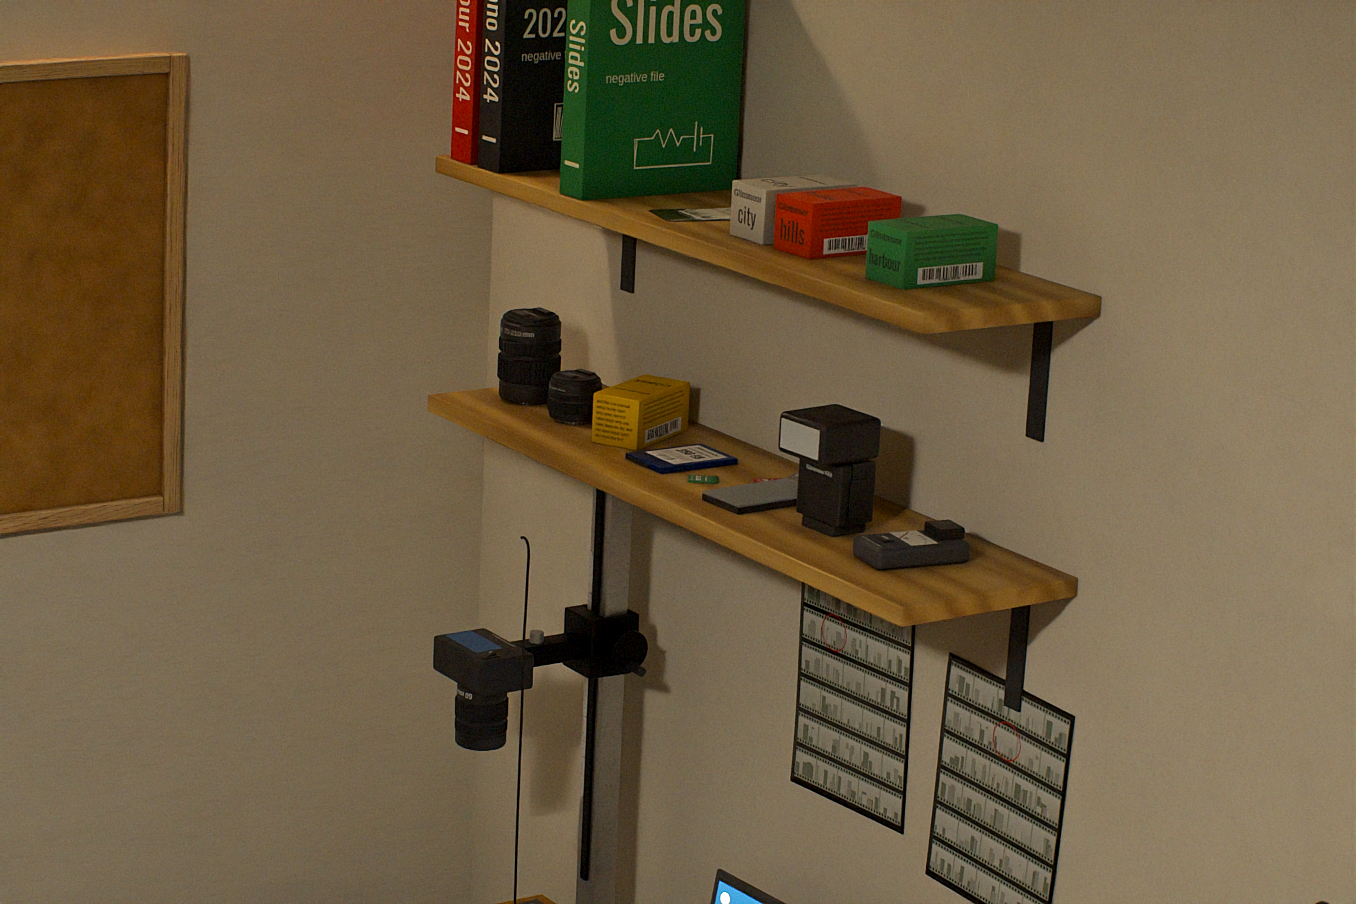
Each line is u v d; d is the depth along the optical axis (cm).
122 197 361.1
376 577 395.6
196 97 365.0
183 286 370.2
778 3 338.0
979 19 310.6
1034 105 305.2
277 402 381.4
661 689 371.9
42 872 378.4
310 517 388.0
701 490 331.5
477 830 412.3
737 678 358.5
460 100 353.3
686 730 368.4
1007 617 317.4
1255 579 286.9
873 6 324.4
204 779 388.4
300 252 378.1
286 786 395.5
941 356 321.7
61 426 363.9
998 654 319.2
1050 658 312.5
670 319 361.9
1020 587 303.5
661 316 363.4
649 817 377.2
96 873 382.8
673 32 335.9
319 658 393.7
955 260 300.7
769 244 316.2
